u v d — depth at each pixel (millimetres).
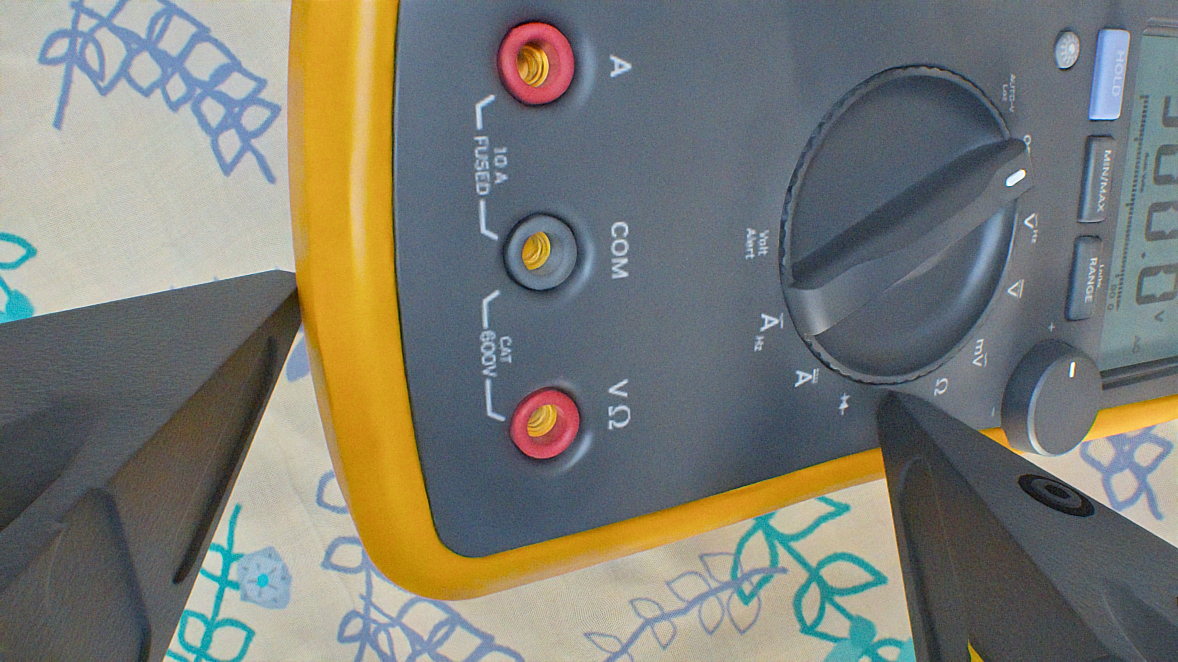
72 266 210
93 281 210
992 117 115
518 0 84
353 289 84
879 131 112
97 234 209
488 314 90
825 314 104
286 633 218
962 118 116
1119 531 90
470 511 94
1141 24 126
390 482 89
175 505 75
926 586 98
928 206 109
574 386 97
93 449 63
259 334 90
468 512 94
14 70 205
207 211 201
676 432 104
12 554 51
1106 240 133
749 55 97
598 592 211
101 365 75
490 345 91
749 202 101
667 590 210
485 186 87
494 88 85
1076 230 129
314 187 83
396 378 87
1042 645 76
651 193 95
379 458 89
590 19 88
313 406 202
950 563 94
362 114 80
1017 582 81
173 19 200
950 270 123
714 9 94
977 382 127
